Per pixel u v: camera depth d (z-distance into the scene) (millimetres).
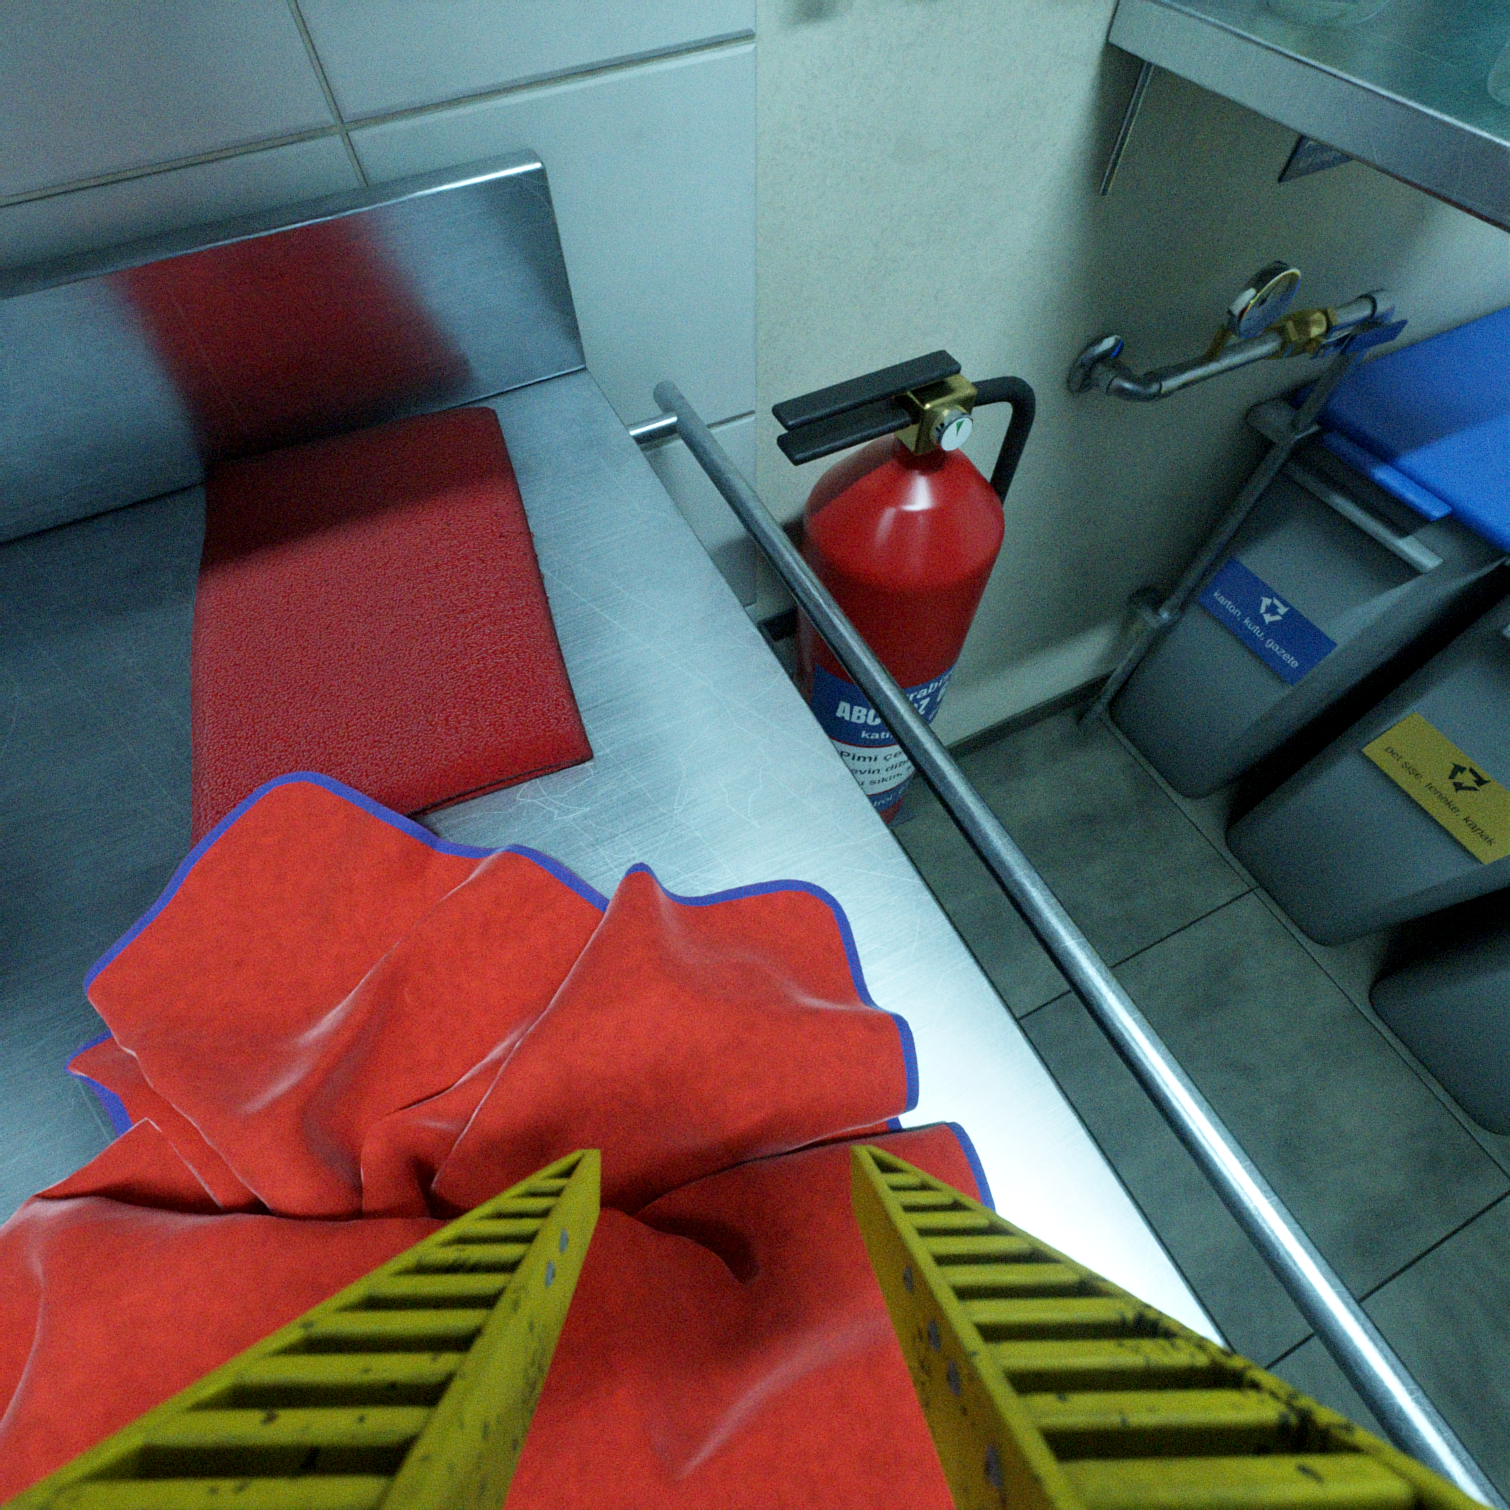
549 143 351
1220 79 383
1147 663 1189
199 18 275
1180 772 1221
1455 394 791
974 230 490
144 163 298
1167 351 677
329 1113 209
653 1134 210
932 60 398
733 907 257
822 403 433
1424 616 810
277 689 301
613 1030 205
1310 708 981
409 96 317
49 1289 171
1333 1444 65
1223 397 777
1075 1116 224
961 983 245
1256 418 813
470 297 369
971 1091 229
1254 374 769
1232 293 654
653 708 304
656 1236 189
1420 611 805
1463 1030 948
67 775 296
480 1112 201
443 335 378
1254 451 900
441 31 306
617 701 307
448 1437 66
